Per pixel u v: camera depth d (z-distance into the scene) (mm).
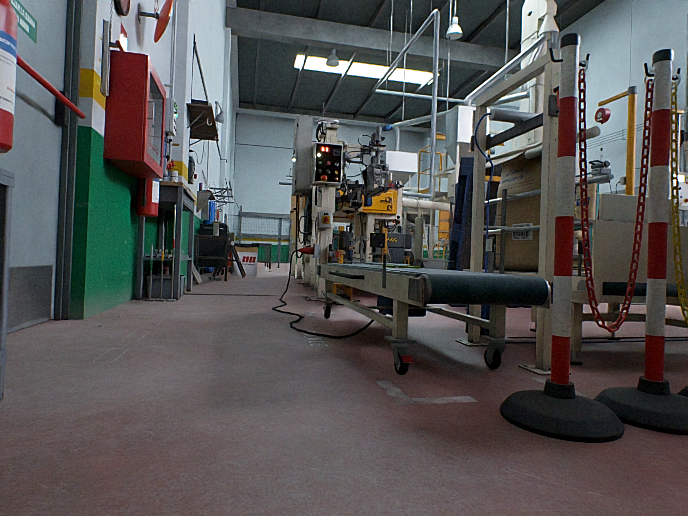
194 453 810
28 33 1880
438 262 8416
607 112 5029
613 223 1586
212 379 1291
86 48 2316
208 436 887
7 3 1176
